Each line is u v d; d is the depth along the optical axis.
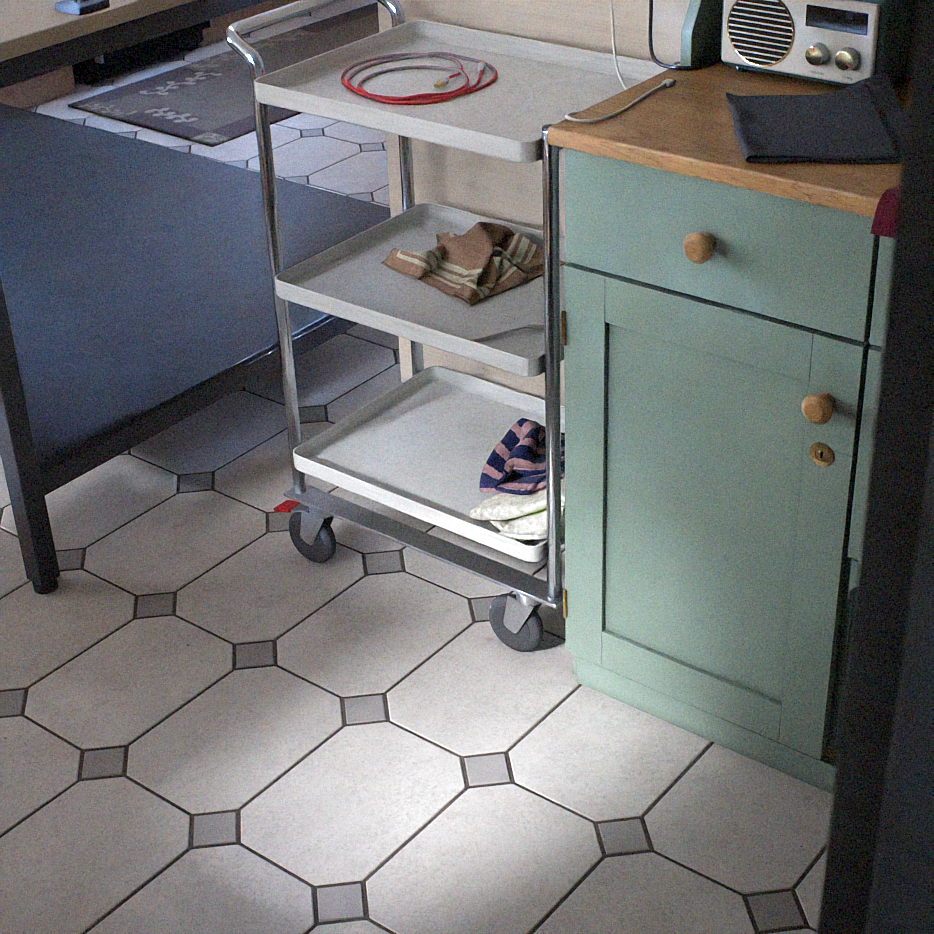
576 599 2.349
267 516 2.877
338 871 2.113
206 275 3.227
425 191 2.755
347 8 5.835
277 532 2.826
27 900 2.084
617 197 1.987
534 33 2.468
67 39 2.366
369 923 2.032
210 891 2.089
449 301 2.425
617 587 2.296
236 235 3.402
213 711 2.407
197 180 3.696
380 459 2.638
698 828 2.158
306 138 4.618
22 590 2.698
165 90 5.041
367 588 2.670
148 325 3.035
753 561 2.116
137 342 2.973
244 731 2.365
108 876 2.118
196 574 2.722
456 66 2.415
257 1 2.660
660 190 1.943
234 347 2.941
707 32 2.176
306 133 4.656
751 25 2.089
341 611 2.616
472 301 2.403
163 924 2.042
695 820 2.172
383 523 2.593
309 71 2.387
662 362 2.067
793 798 2.202
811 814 2.173
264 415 3.197
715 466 2.086
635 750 2.299
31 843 2.176
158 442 3.118
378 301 2.434
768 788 2.221
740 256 1.912
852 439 1.924
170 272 3.246
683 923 2.014
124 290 3.178
